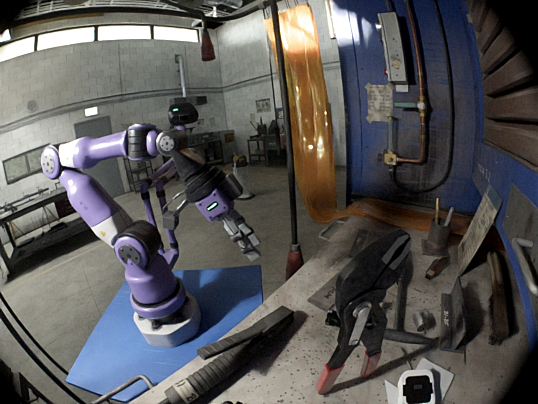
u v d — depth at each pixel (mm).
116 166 5236
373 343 217
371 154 867
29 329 1174
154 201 4473
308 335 354
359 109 826
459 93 532
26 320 1264
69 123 4002
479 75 404
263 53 5769
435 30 484
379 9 582
